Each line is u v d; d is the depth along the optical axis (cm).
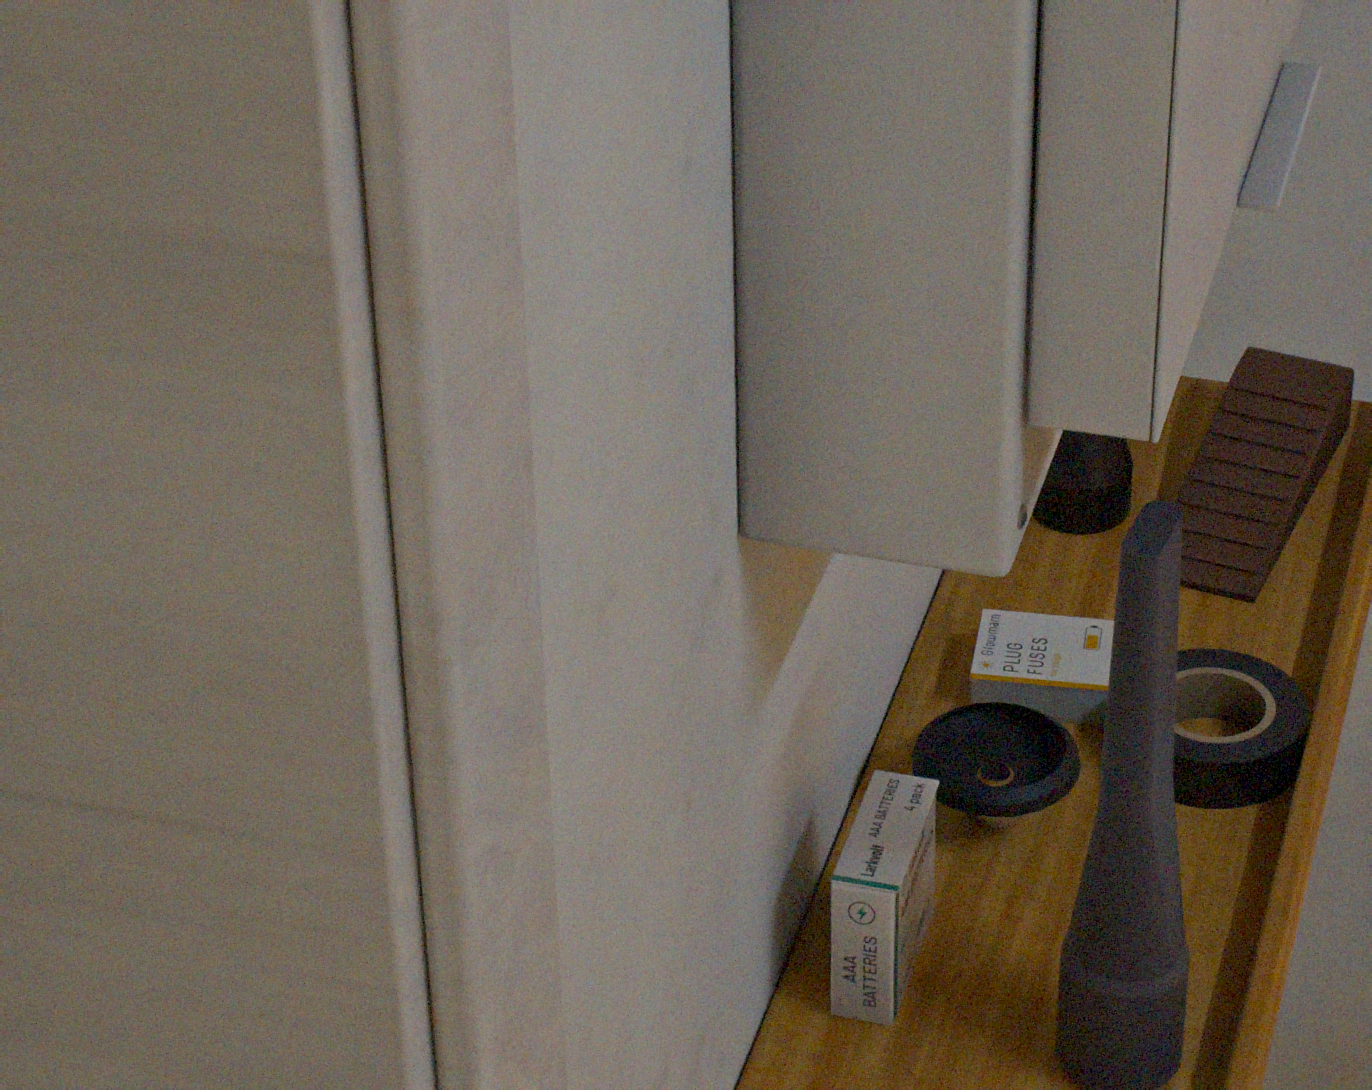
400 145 60.5
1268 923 106.4
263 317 62.0
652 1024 92.0
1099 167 85.5
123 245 61.9
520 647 70.6
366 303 62.5
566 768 80.4
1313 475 127.8
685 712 90.7
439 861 69.5
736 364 90.8
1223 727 117.0
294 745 67.4
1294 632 121.5
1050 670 117.0
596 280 77.2
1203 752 112.9
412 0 59.2
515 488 68.8
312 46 58.7
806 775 106.8
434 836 69.1
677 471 86.4
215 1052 72.6
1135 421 89.2
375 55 59.6
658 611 86.5
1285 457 127.4
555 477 76.2
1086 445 124.9
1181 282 89.5
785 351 89.8
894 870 102.6
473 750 68.5
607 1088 88.3
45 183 61.6
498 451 67.4
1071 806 113.5
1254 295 170.0
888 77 84.7
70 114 60.7
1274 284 169.4
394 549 65.6
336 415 62.8
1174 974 100.5
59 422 64.5
